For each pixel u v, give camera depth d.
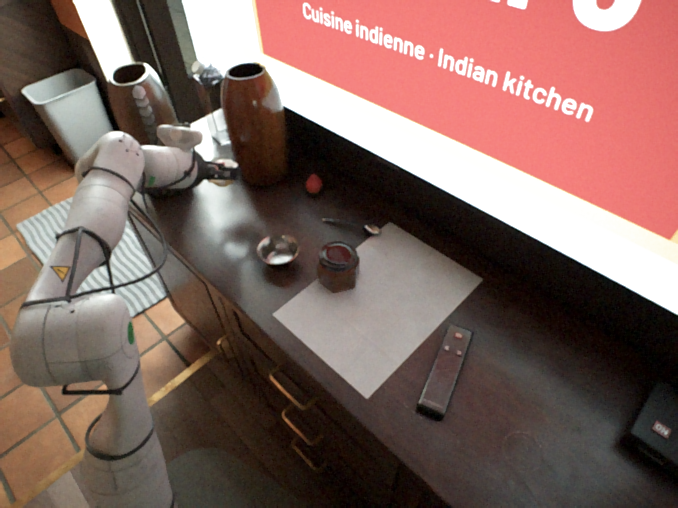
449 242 0.946
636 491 0.616
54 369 0.440
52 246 1.964
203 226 1.007
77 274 0.535
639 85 0.504
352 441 0.852
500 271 0.889
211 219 1.021
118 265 1.874
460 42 0.634
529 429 0.680
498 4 0.567
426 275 0.888
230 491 1.005
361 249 0.941
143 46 2.099
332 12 0.775
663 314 0.641
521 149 0.660
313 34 0.840
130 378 0.488
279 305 0.854
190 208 1.049
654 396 0.670
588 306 0.807
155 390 1.498
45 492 1.291
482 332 0.798
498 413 0.699
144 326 1.672
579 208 0.645
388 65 0.752
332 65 0.850
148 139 0.960
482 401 0.713
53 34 2.119
